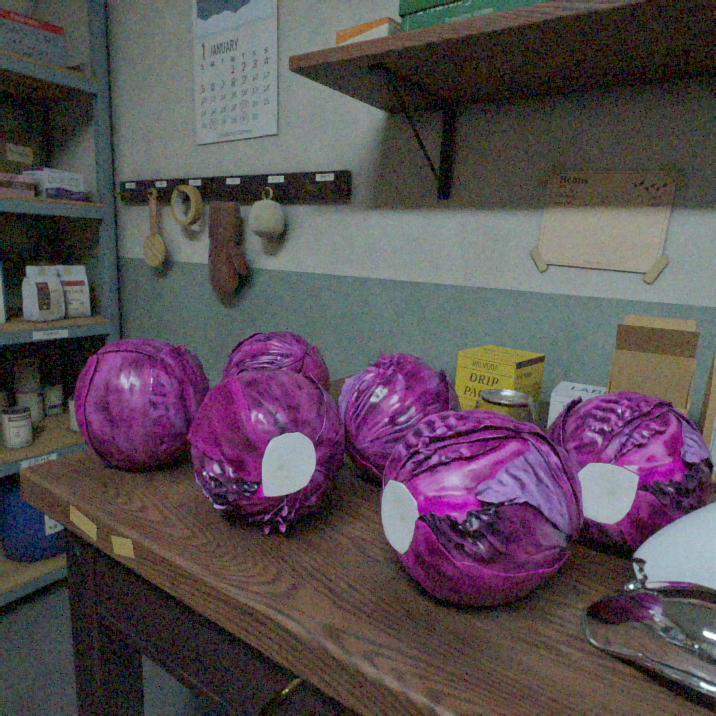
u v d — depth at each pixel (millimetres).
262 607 400
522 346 1020
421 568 380
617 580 454
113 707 664
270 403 463
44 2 1776
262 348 672
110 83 1635
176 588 459
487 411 419
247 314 1436
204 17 1365
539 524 364
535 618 401
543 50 722
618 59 742
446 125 1033
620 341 623
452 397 589
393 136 1113
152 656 566
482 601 385
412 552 382
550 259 964
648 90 846
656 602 341
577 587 442
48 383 1944
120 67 1596
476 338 1071
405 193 1116
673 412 497
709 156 814
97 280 1832
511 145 979
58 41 1522
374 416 558
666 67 764
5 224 1840
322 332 1296
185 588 451
